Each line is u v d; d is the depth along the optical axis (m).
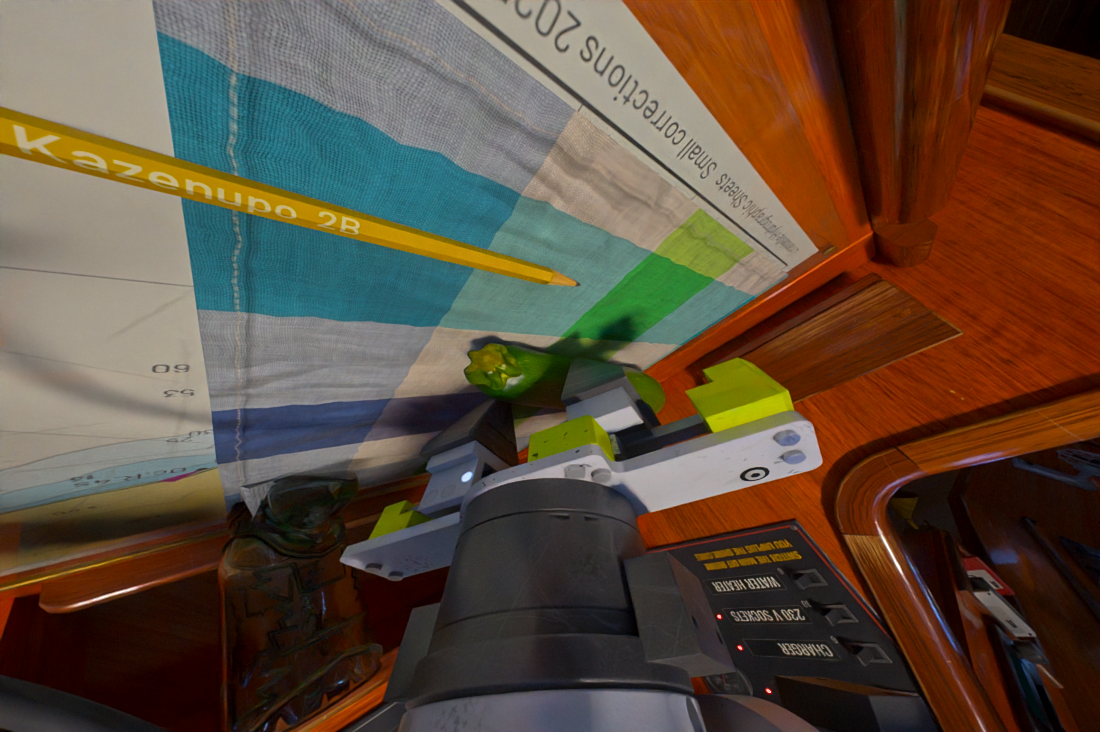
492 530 0.082
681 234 0.137
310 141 0.064
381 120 0.065
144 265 0.076
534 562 0.071
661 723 0.052
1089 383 0.206
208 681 0.379
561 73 0.072
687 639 0.058
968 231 0.236
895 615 0.265
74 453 0.125
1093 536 0.872
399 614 0.465
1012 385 0.227
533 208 0.098
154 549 0.260
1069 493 1.061
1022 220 0.220
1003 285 0.227
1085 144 0.203
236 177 0.063
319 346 0.117
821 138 0.121
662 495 0.102
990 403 0.234
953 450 0.239
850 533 0.281
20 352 0.083
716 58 0.081
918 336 0.231
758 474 0.095
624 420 0.109
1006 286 0.226
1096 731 0.364
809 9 0.079
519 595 0.066
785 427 0.083
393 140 0.069
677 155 0.103
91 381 0.099
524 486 0.091
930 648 0.252
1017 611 0.448
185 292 0.085
